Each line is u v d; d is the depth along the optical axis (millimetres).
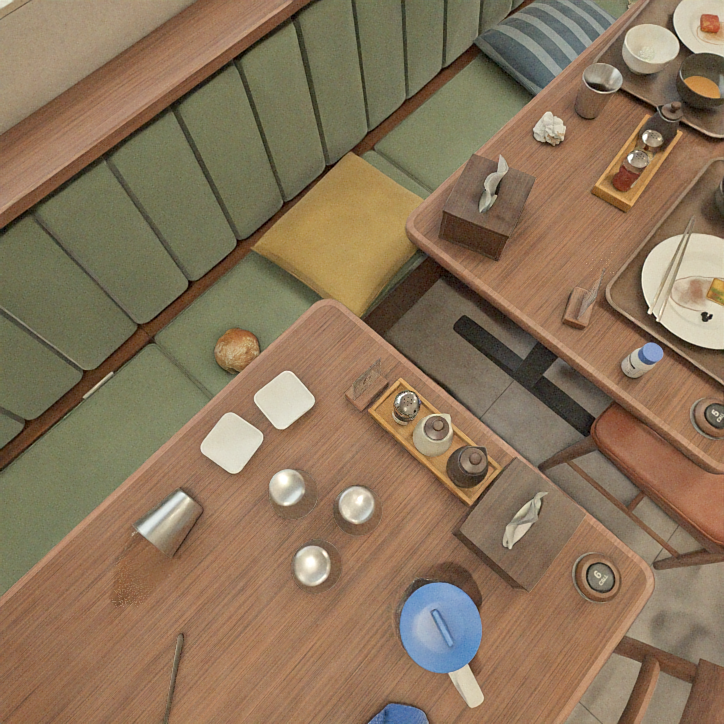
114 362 1250
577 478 1595
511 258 1012
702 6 1214
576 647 789
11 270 918
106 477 1149
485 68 1550
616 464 1239
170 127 984
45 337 1053
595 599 800
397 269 1267
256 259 1333
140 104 899
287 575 822
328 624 799
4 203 831
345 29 1144
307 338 956
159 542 777
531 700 766
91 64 919
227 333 1216
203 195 1130
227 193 1177
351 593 814
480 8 1469
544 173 1079
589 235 1030
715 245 998
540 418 1657
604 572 806
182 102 977
